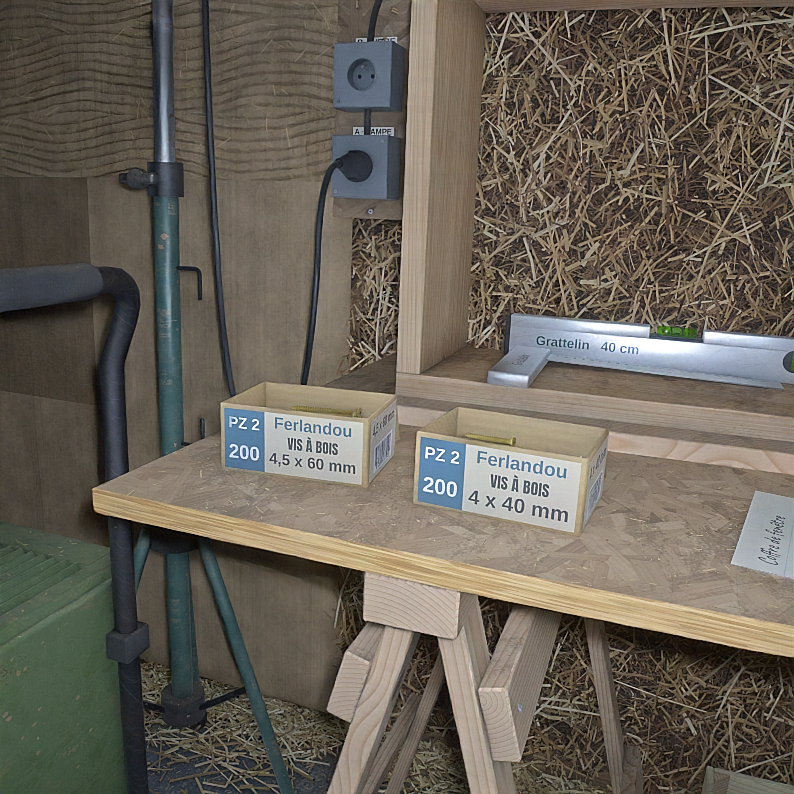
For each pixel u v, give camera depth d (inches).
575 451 21.39
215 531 19.26
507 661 20.42
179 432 40.59
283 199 45.09
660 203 39.43
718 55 37.35
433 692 43.87
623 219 40.42
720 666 42.48
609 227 40.38
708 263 39.09
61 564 28.58
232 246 46.96
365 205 42.99
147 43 46.24
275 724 54.53
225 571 52.58
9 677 24.22
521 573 16.66
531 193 41.09
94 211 50.06
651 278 40.39
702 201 40.25
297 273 45.80
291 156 44.37
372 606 18.07
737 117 37.56
